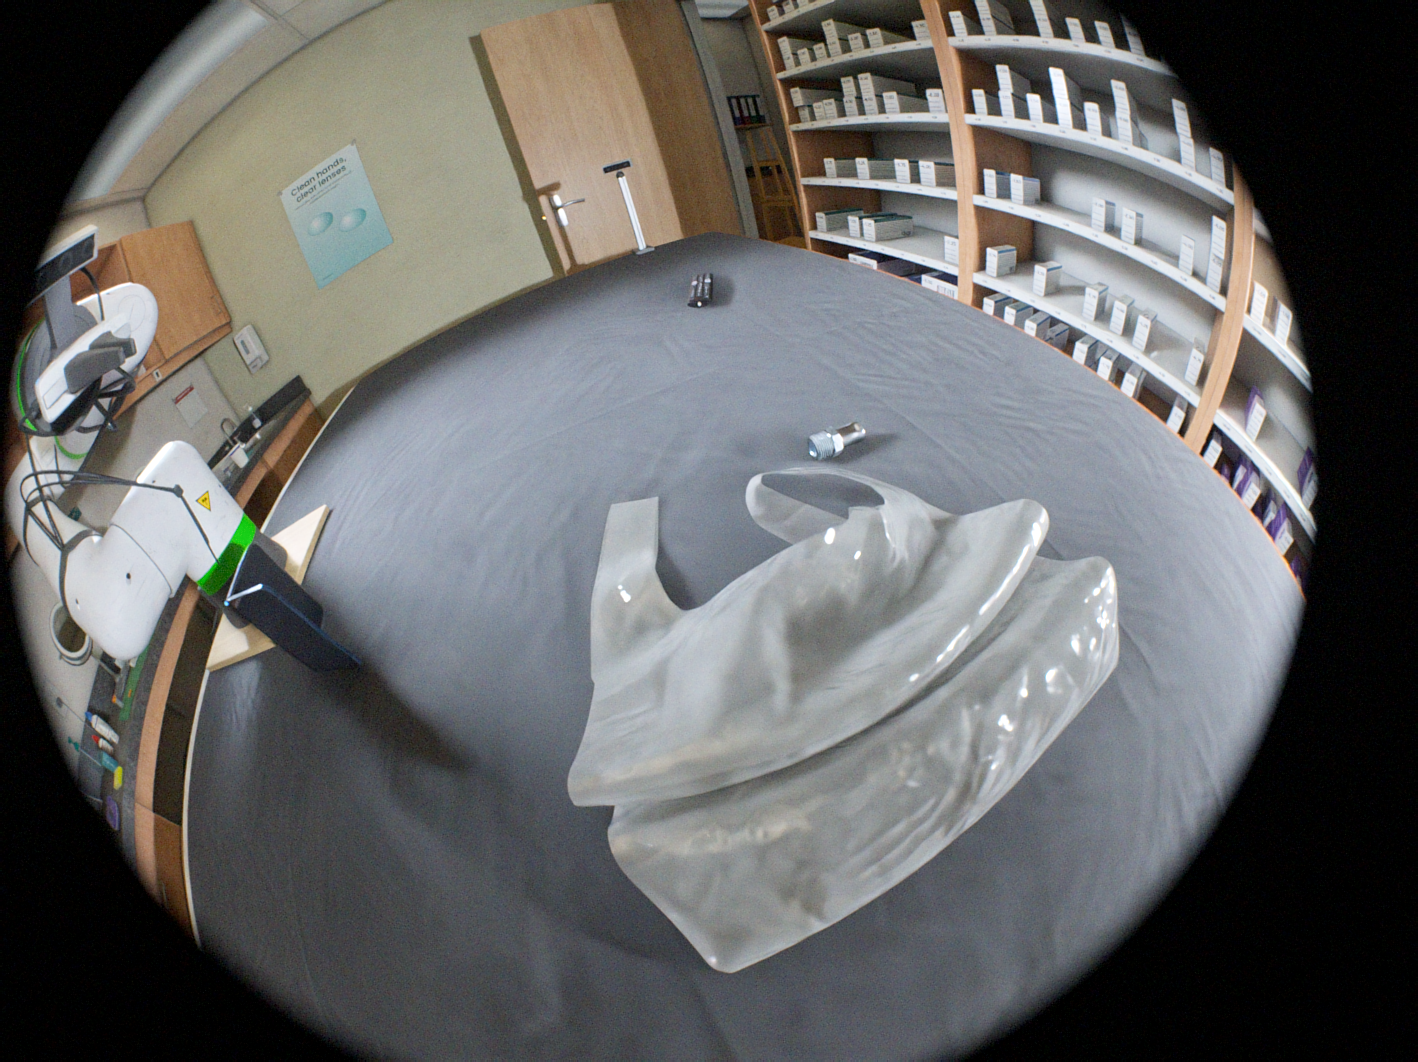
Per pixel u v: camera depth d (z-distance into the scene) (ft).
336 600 1.149
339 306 4.923
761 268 2.504
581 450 1.396
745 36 6.979
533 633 0.898
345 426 2.603
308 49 1.862
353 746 0.715
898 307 1.667
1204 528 0.393
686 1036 0.184
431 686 0.833
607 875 0.470
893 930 0.272
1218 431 0.590
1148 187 0.628
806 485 1.023
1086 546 0.607
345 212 4.109
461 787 0.629
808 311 1.810
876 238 2.601
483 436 1.684
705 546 0.968
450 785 0.633
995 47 0.675
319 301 4.706
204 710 0.810
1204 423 0.621
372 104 3.207
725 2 5.279
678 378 1.594
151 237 1.624
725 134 5.043
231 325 4.015
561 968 0.319
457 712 0.770
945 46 0.904
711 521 1.020
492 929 0.380
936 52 0.988
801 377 1.394
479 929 0.377
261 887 0.297
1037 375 1.072
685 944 0.348
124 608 0.440
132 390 0.476
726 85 8.050
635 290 2.738
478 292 5.807
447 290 5.585
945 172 1.758
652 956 0.335
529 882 0.465
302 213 3.738
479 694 0.799
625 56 3.739
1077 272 1.618
